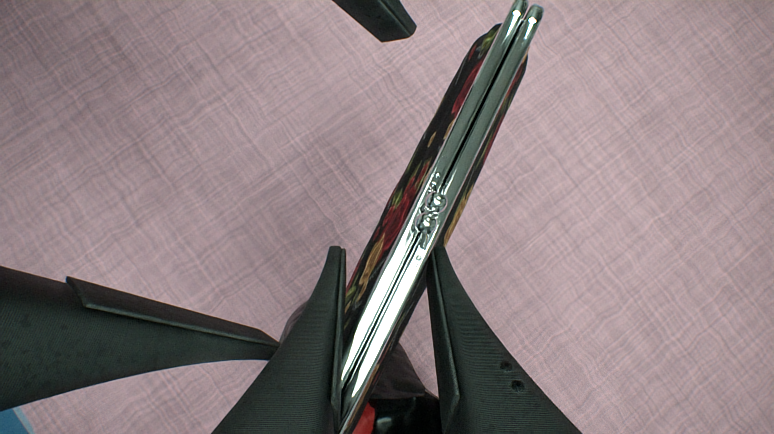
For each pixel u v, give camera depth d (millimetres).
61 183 359
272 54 381
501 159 384
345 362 117
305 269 364
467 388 98
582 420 364
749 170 396
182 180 366
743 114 402
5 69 367
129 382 347
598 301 375
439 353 116
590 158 389
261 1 386
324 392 96
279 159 373
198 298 357
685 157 394
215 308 357
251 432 86
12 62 368
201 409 348
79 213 359
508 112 389
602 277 378
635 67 400
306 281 363
